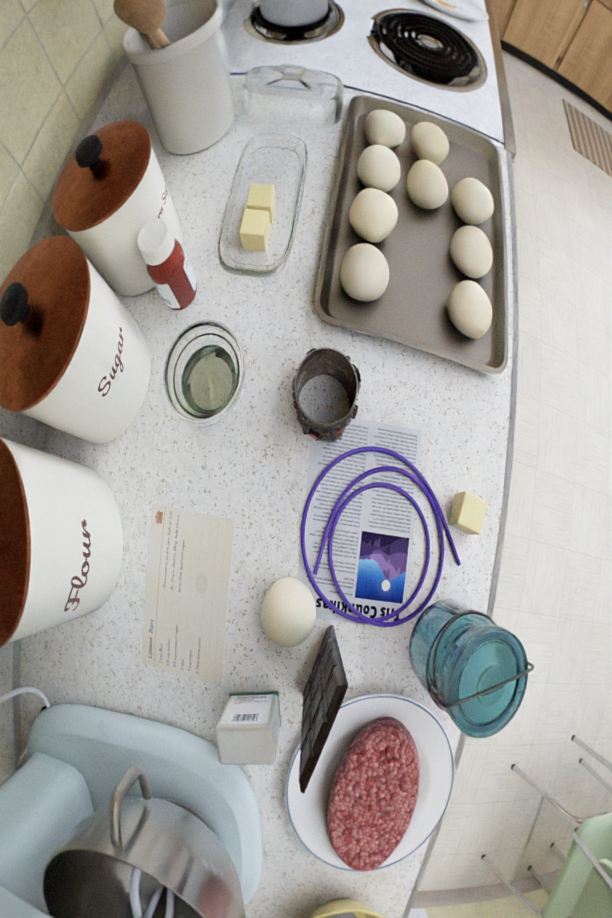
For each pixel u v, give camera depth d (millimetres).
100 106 353
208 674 393
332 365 396
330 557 402
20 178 282
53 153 320
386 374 426
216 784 349
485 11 514
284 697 393
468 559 408
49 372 258
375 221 403
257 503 412
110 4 289
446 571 407
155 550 405
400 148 456
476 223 426
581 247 1452
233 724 315
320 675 320
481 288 398
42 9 195
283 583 376
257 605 402
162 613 399
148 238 329
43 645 392
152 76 322
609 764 964
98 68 332
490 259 410
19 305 234
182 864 222
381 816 333
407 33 479
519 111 1536
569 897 741
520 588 1304
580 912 589
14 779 280
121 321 341
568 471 1347
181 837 250
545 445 1355
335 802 338
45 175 321
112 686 390
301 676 395
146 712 388
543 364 1386
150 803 281
